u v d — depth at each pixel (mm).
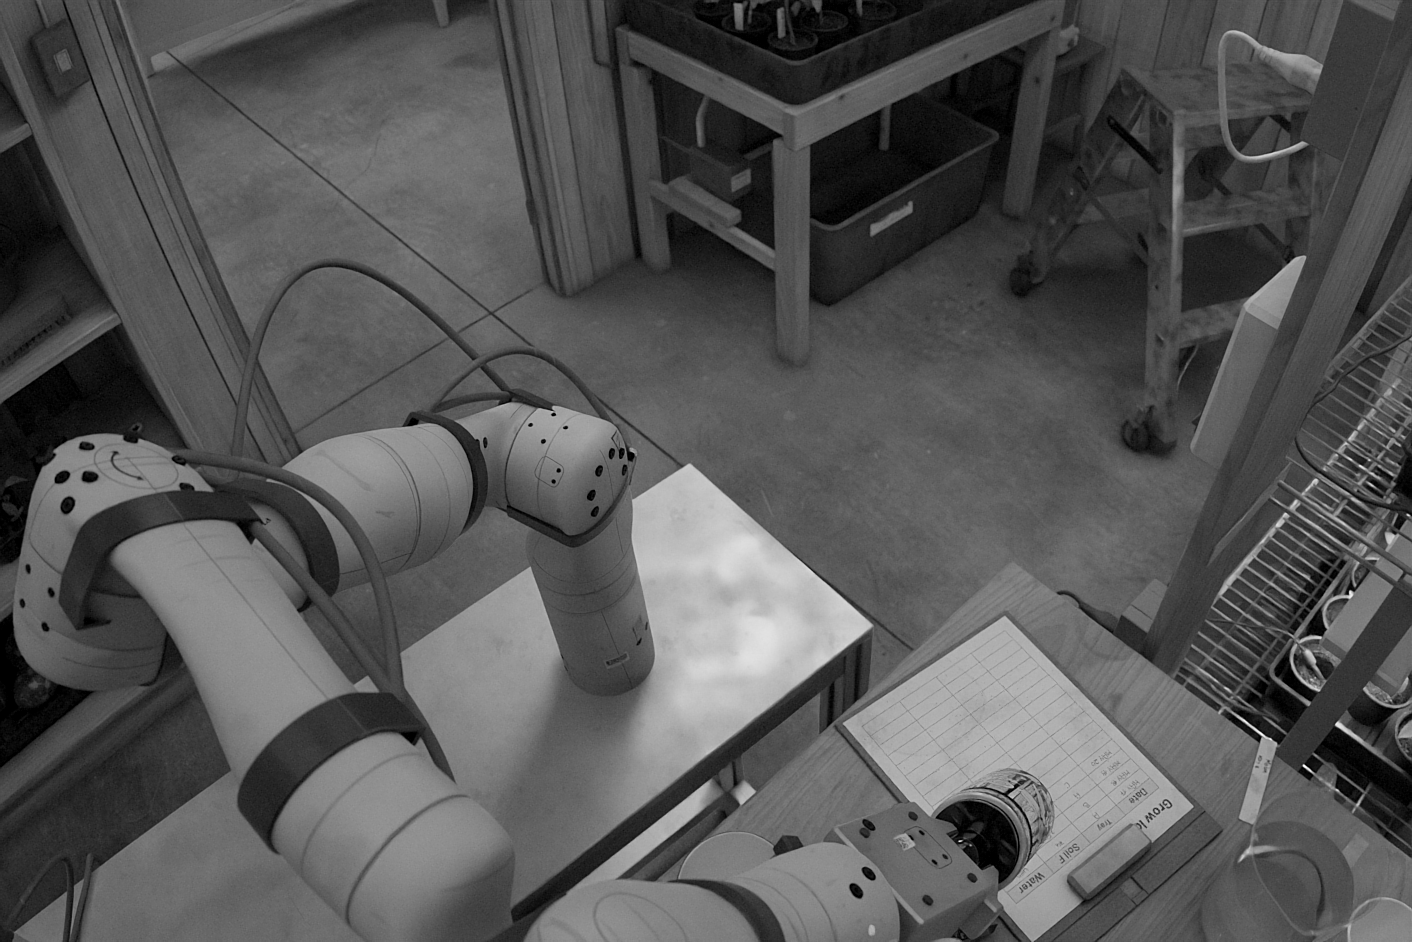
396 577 2222
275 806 377
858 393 2594
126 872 906
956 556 2311
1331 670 1398
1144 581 2288
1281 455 1031
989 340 2730
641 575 1140
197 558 414
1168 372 2347
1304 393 937
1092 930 945
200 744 1960
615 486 852
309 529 559
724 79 2167
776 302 2527
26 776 1758
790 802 1015
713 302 2780
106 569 410
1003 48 2458
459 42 3678
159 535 411
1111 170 3223
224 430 2185
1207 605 1237
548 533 839
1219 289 2909
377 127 3308
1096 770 1041
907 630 2194
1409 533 1329
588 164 2549
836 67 2095
